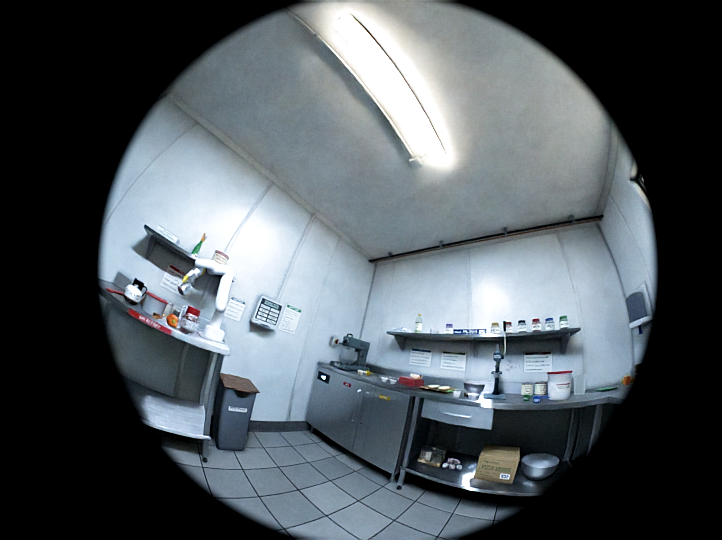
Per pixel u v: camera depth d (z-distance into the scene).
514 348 1.447
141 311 0.530
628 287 0.772
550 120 0.754
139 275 0.734
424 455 1.063
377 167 1.588
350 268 2.734
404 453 1.093
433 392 1.276
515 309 1.610
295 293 1.961
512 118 0.884
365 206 2.087
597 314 1.012
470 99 0.879
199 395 0.952
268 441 1.146
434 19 0.439
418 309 2.338
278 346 1.691
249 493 0.448
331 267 2.442
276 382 1.577
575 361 1.004
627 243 0.748
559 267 1.455
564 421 0.802
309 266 2.162
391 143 1.345
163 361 0.788
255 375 1.426
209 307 1.220
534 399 0.775
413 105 0.968
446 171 1.474
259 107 1.080
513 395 1.127
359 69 0.831
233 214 1.473
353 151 1.469
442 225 2.114
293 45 0.637
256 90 0.930
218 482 0.399
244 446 0.873
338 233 2.608
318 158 1.575
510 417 1.144
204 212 1.237
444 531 0.364
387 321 2.538
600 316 0.982
